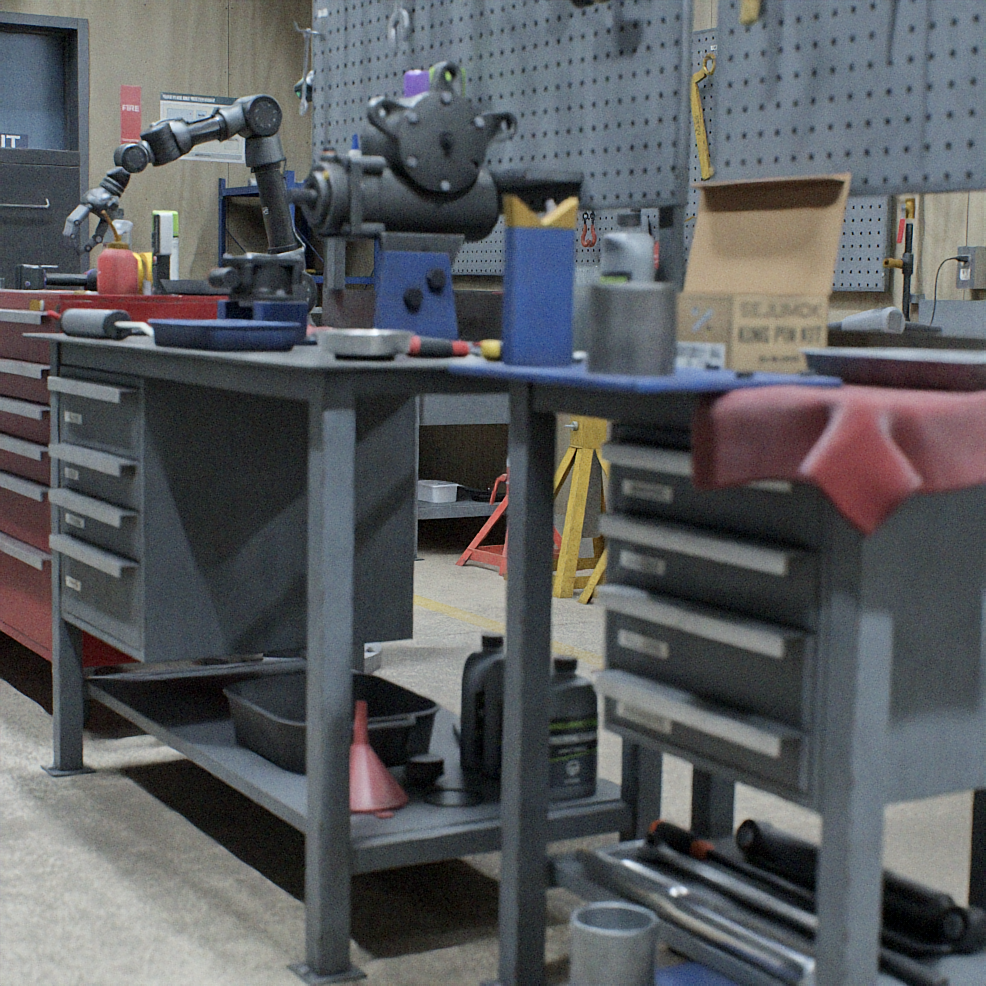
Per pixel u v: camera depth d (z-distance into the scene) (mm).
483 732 3116
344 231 2946
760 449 1977
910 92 2357
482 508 6932
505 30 3239
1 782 3692
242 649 3385
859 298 5493
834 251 2439
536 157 3166
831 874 2001
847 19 2455
